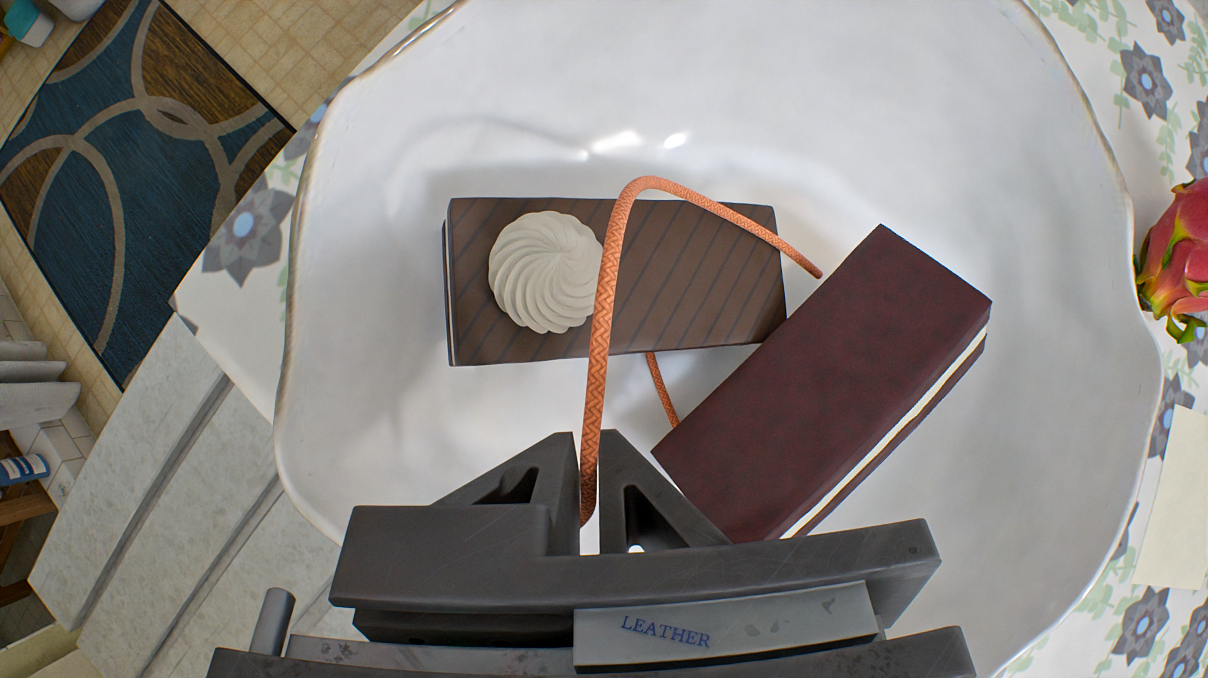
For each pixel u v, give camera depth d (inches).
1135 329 6.59
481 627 3.07
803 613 2.69
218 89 45.23
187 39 45.32
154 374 10.24
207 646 10.10
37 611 42.38
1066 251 7.68
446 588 2.86
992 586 7.21
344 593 2.84
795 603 2.74
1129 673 10.32
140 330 44.57
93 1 44.42
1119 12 10.76
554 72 8.06
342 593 2.84
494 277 6.51
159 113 45.10
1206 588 10.41
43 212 44.66
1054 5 10.71
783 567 2.81
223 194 45.00
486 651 2.87
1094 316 7.24
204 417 10.70
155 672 10.04
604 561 2.95
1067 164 7.28
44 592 10.03
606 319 4.59
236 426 10.24
